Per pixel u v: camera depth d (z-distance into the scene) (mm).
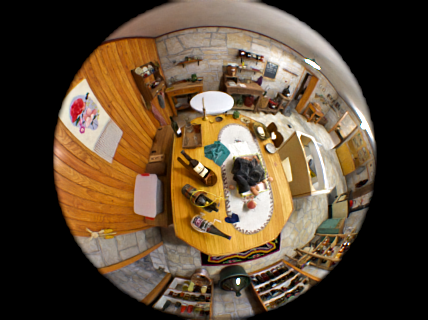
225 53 1179
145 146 1193
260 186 745
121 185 646
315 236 704
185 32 572
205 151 946
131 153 878
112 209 427
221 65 1476
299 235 937
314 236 725
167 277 527
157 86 1093
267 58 1134
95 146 332
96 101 228
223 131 1067
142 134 1113
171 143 1403
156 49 753
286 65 1131
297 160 925
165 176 1149
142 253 501
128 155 819
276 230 578
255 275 611
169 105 2073
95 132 315
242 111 2403
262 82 1834
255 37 665
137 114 941
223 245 560
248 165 746
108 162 502
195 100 1476
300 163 861
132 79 621
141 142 1092
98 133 354
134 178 896
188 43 860
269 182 796
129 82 592
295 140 977
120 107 593
